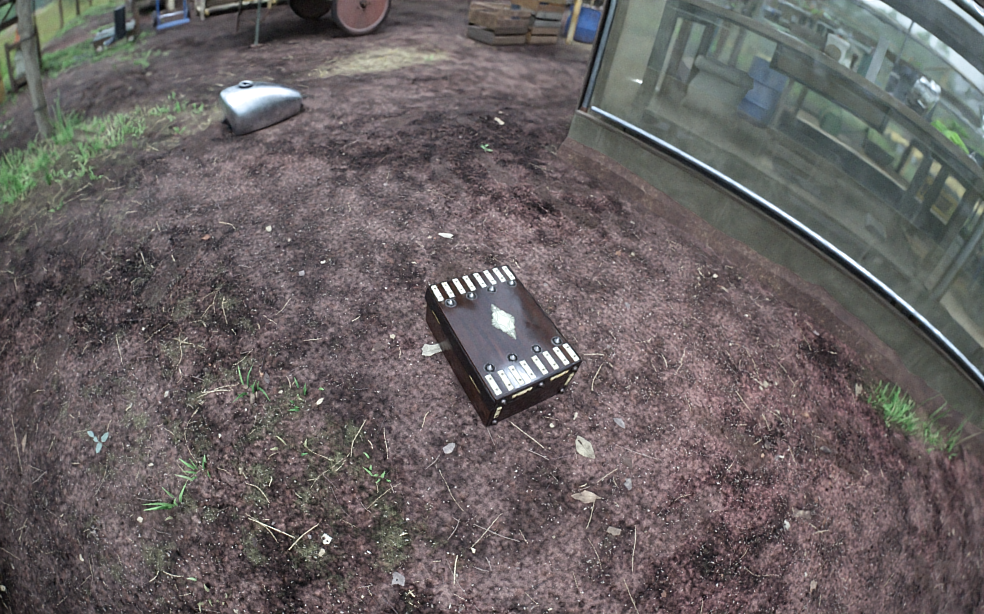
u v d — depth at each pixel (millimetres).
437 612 424
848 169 2984
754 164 1304
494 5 3341
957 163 818
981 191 632
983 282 752
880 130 1008
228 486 497
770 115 2997
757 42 19080
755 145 1512
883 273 1452
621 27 1424
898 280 1486
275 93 1452
